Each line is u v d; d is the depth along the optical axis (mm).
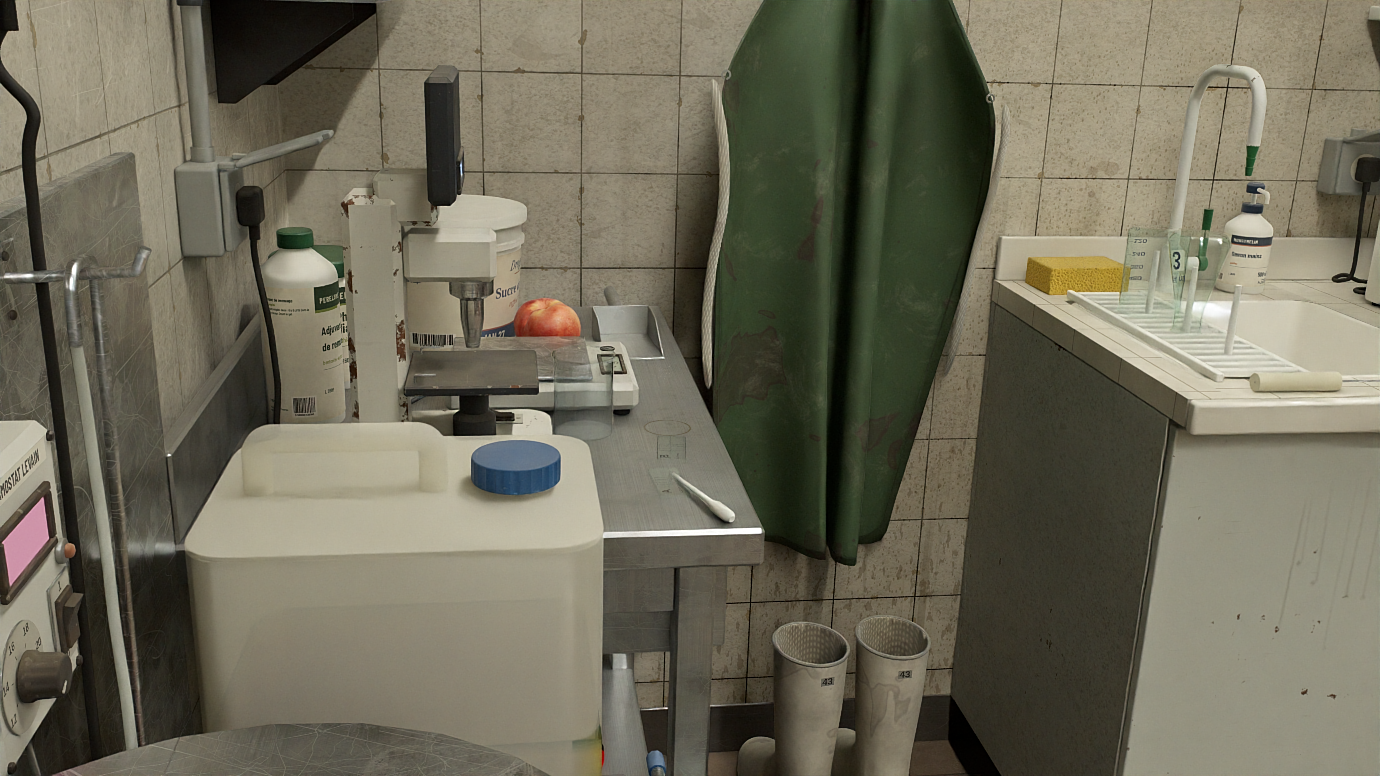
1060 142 2113
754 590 2291
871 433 2206
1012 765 2114
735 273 2002
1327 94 2152
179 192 1309
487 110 1972
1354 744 1771
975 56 1931
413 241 1231
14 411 761
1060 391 1909
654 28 1968
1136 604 1685
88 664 829
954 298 2128
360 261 1223
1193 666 1693
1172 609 1661
